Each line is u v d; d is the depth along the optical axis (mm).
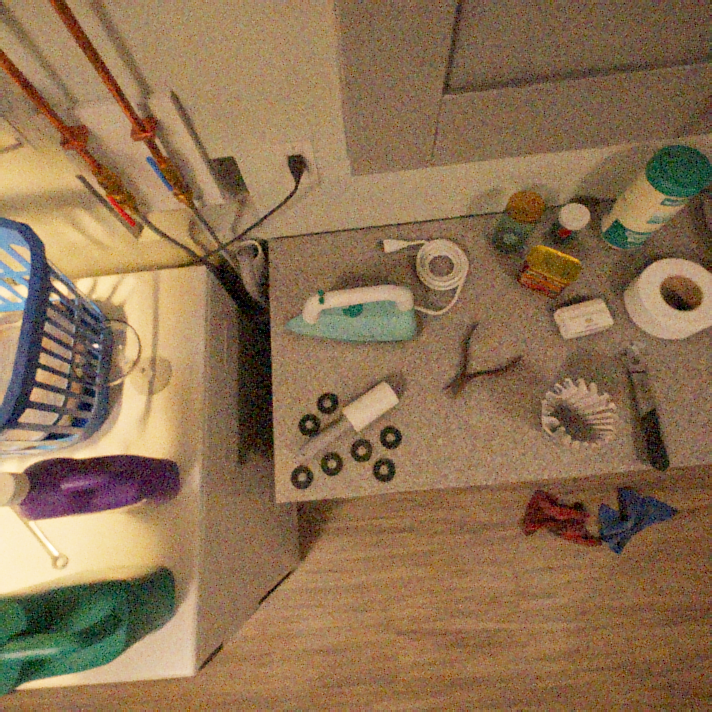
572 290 896
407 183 866
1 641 477
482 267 928
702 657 1409
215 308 919
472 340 875
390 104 300
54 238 937
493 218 966
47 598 537
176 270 891
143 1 516
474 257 937
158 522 729
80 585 559
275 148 744
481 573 1533
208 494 776
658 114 330
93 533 731
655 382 822
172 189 720
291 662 1484
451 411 831
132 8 522
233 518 891
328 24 559
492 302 899
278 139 731
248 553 971
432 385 850
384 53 265
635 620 1455
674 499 1568
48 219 876
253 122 694
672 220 933
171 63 590
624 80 298
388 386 804
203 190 807
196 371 815
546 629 1464
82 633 488
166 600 658
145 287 883
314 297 782
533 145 350
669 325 802
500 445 803
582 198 964
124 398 807
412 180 858
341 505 1642
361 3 236
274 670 1480
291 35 568
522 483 1623
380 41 257
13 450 656
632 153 839
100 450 777
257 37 567
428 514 1610
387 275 937
